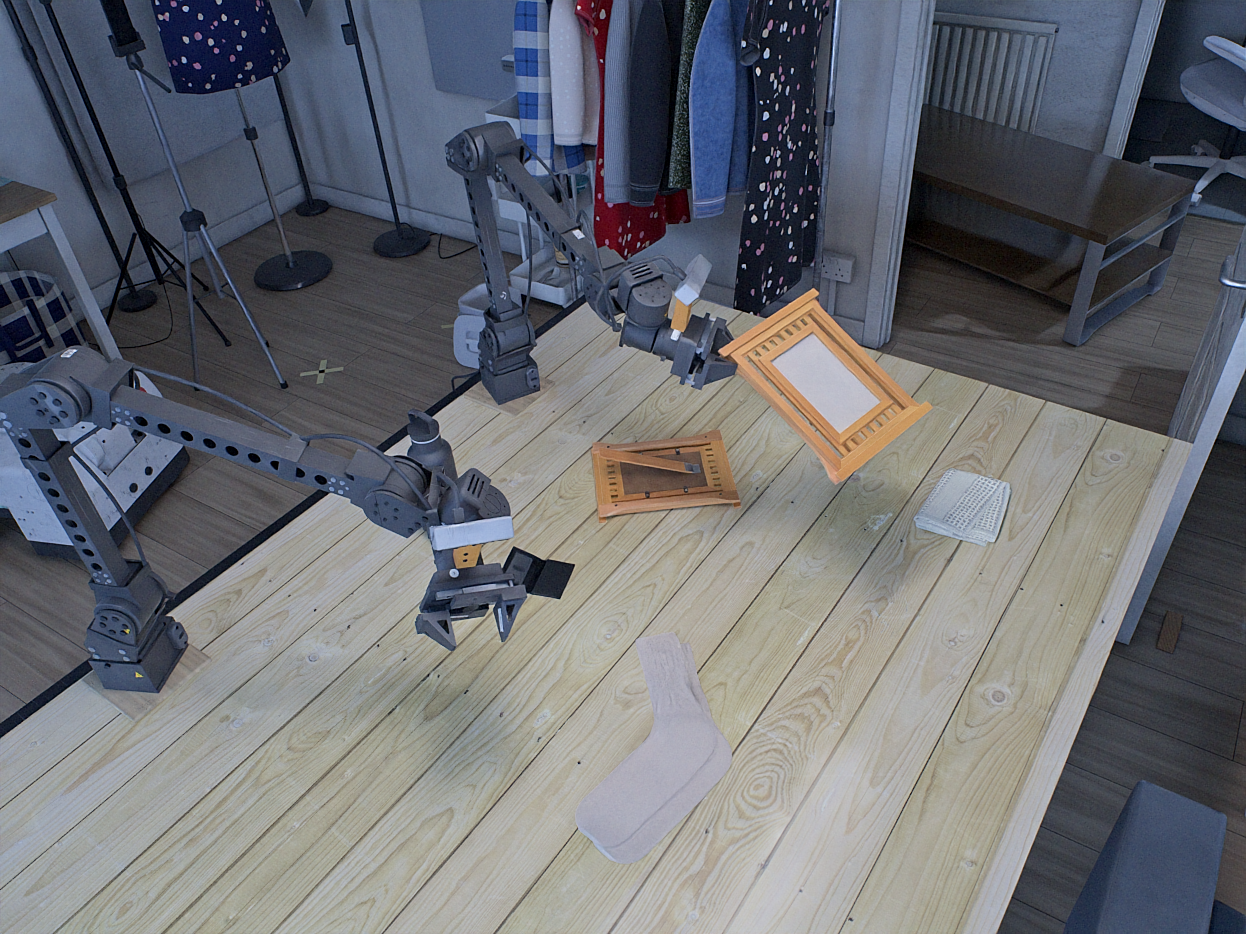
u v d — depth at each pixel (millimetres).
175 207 4276
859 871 1208
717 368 1372
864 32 2971
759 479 1785
